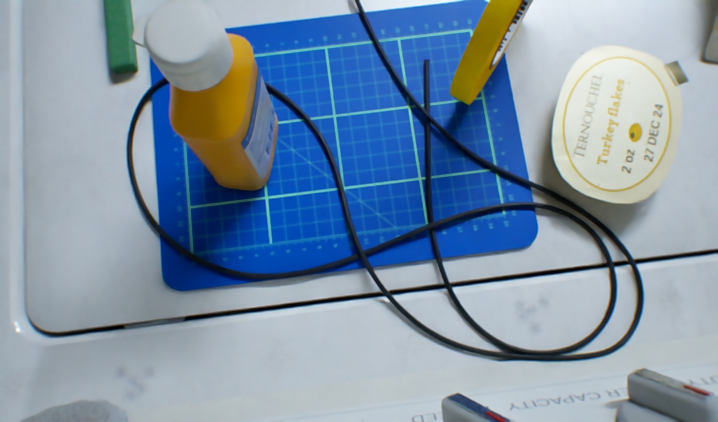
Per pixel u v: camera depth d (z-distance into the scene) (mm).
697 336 410
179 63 277
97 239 425
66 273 420
